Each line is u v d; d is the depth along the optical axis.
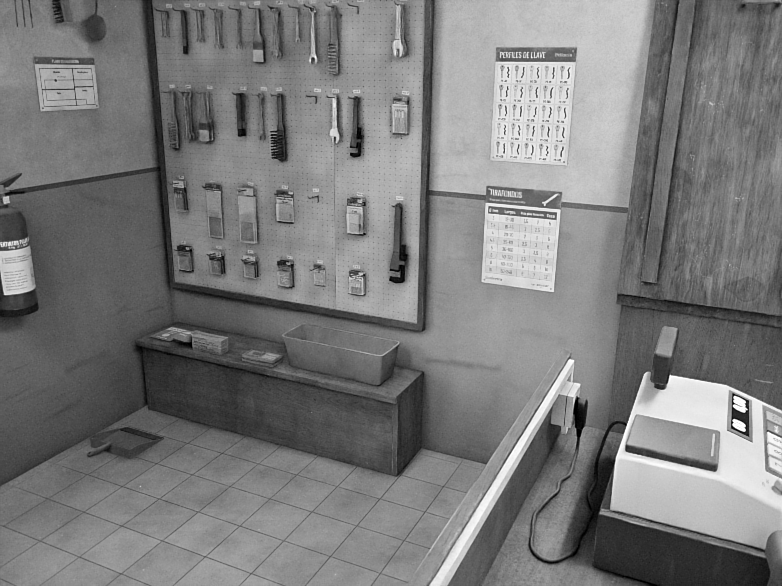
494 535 1.121
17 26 2.671
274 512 2.800
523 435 1.200
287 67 3.035
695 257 2.389
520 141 2.716
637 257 2.468
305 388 3.142
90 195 3.159
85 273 3.194
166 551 2.567
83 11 2.994
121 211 3.335
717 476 1.019
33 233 2.924
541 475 1.391
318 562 2.520
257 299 3.428
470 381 3.086
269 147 3.180
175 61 3.279
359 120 2.954
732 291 2.353
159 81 3.349
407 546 2.611
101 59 3.111
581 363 2.847
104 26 3.022
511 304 2.910
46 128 2.911
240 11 3.062
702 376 2.501
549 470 1.409
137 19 3.262
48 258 3.006
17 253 2.677
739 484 1.013
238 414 3.360
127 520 2.739
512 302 2.906
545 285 2.823
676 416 1.194
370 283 3.139
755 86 2.260
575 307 2.796
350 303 3.212
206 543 2.613
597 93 2.554
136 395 3.591
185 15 3.183
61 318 3.109
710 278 2.377
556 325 2.850
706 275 2.381
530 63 2.624
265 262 3.359
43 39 2.843
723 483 1.014
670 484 1.048
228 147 3.277
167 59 3.296
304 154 3.112
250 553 2.562
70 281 3.126
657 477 1.054
